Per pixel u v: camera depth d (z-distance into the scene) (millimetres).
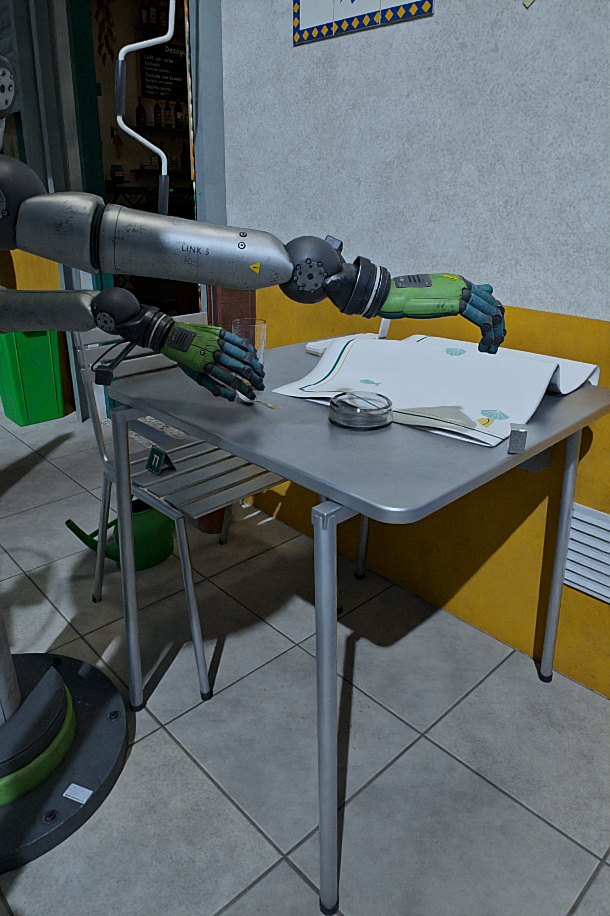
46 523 2128
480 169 1301
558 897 981
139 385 1118
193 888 994
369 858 1047
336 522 740
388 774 1210
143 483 1405
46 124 2551
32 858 1023
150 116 5935
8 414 3099
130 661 1291
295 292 660
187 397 1055
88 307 926
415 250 1476
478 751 1262
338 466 792
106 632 1600
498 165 1269
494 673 1478
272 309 1914
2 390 3054
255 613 1690
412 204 1448
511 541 1490
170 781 1187
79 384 3055
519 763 1234
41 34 2467
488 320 672
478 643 1580
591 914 953
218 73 1790
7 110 969
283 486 2109
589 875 1015
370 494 719
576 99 1123
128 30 5536
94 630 1610
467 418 960
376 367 1127
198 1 1681
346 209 1598
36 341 2921
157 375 1182
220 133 1855
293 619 1665
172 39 5846
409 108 1385
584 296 1212
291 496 2090
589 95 1105
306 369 1235
